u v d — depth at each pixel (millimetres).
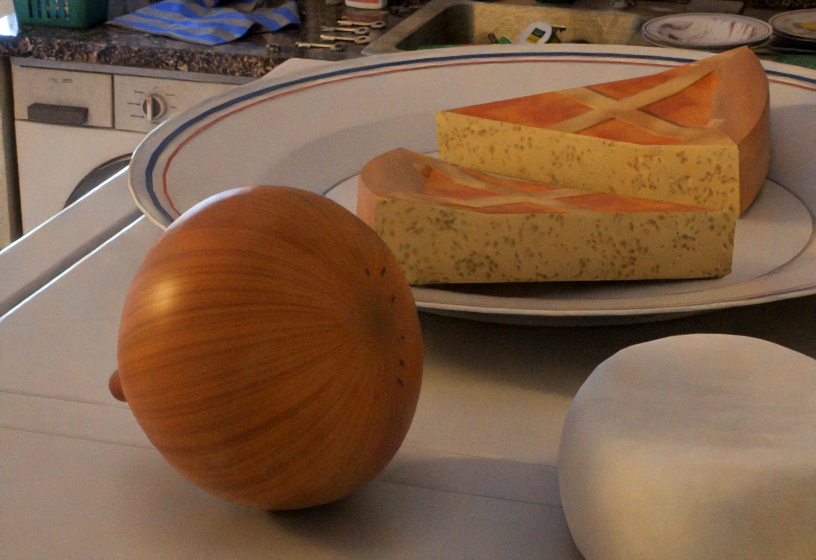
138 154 714
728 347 539
